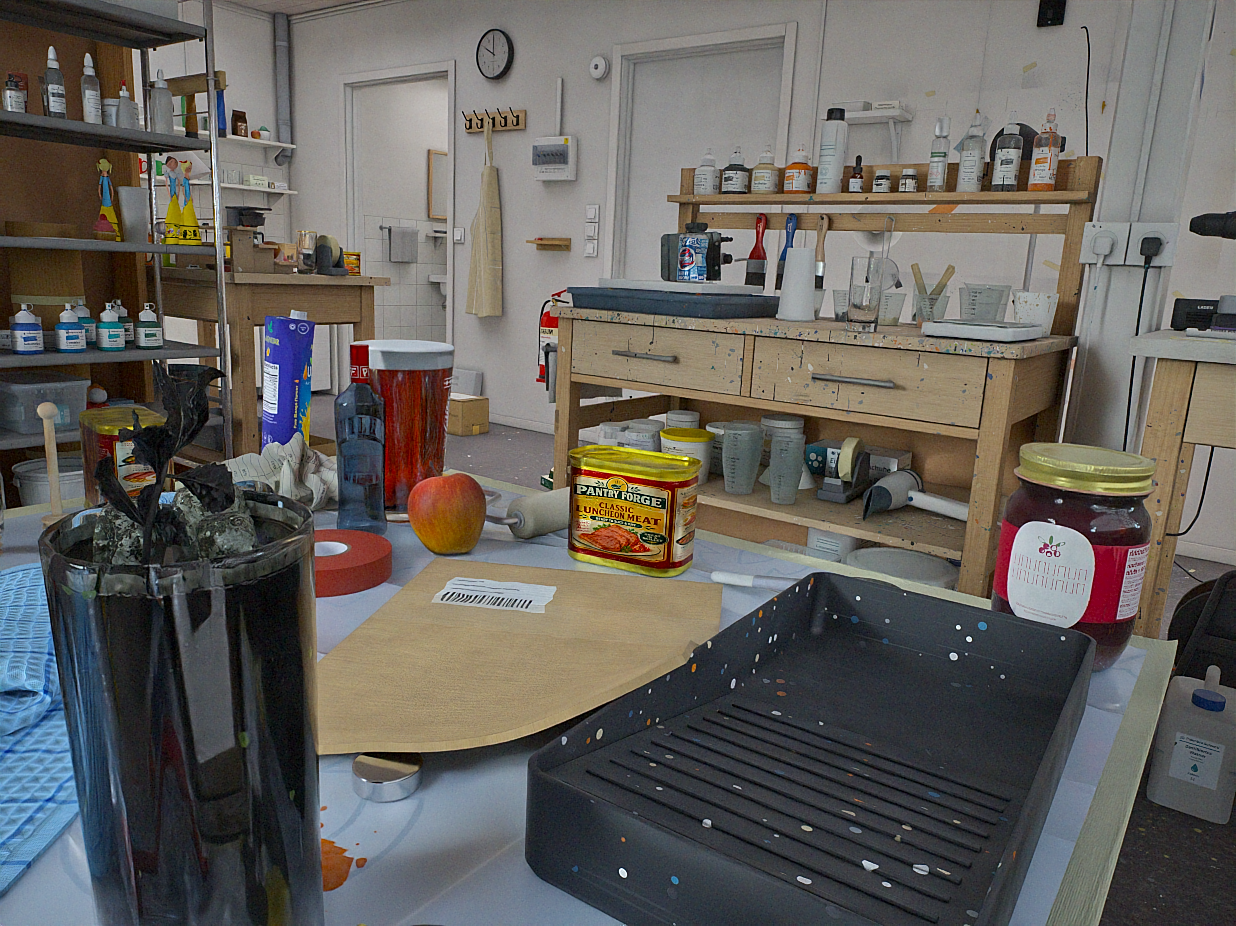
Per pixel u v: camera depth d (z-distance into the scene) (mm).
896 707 471
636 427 2366
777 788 348
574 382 2232
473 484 682
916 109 3662
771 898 269
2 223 2777
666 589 624
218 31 5657
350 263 3130
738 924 277
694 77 4328
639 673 390
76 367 2763
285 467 765
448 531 669
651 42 4337
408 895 319
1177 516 1908
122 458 698
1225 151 3076
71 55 2853
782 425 2343
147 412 754
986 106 3504
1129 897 1427
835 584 550
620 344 2109
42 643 463
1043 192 1938
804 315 2051
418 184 6416
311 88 5931
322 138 5938
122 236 2985
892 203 2213
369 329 3180
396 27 5377
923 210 3703
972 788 383
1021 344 1613
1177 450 1484
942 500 1930
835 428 2419
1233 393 1429
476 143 5128
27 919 298
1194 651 2071
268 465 767
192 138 2521
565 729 438
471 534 679
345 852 340
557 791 313
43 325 2680
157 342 2570
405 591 596
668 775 348
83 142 2633
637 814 308
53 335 2425
